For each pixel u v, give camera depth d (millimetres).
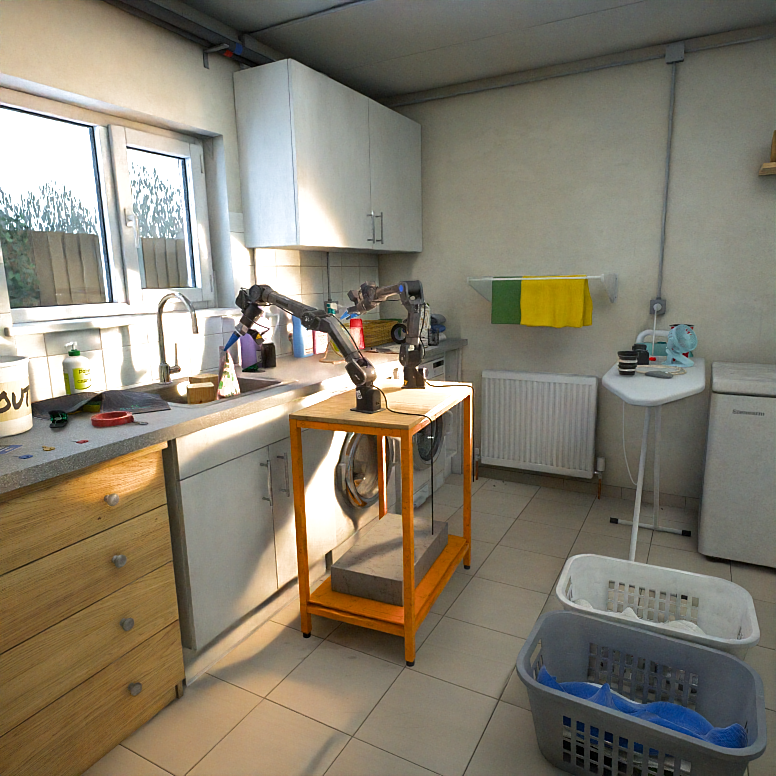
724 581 1914
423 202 3575
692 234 2905
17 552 1313
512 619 2180
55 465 1314
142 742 1637
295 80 2428
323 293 3283
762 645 1997
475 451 3630
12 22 1747
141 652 1640
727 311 2891
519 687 1822
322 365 2634
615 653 1791
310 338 2948
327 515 2402
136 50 2123
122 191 2227
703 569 2511
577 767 1481
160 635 1696
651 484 3219
